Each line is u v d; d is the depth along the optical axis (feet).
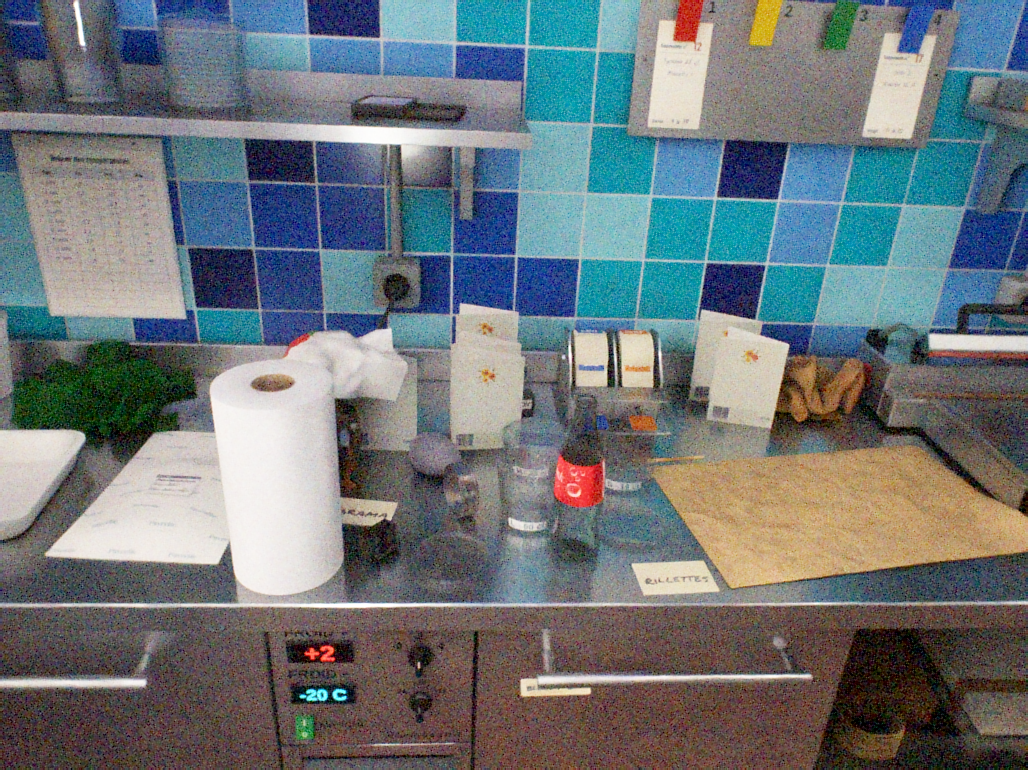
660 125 3.964
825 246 4.379
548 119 4.001
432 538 3.176
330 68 3.838
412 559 3.049
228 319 4.362
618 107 3.995
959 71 4.014
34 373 4.364
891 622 2.987
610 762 3.328
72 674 2.950
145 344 4.329
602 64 3.902
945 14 3.819
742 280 4.438
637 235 4.290
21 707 3.007
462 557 3.075
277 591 2.821
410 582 2.926
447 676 3.062
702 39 3.802
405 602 2.826
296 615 2.806
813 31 3.819
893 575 3.100
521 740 3.240
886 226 4.349
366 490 3.468
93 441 3.733
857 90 3.950
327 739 3.173
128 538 3.017
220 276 4.255
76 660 2.922
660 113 3.939
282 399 2.581
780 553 3.186
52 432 3.535
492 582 2.948
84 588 2.810
